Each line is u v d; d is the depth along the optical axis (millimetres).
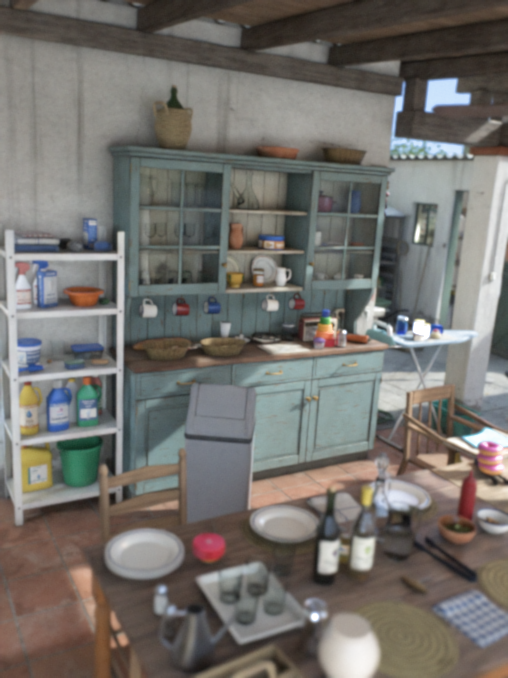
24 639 2657
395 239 9358
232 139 3994
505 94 4830
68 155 3537
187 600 1799
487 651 1668
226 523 2218
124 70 3574
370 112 4457
